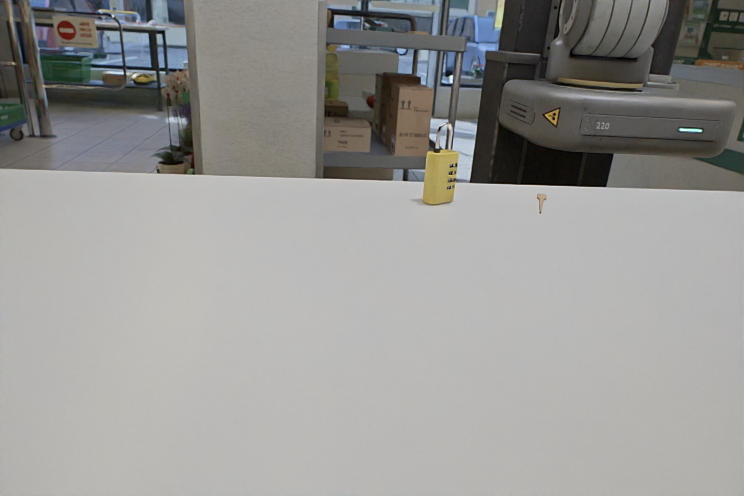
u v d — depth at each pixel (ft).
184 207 1.411
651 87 2.927
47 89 20.308
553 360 0.836
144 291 0.964
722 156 7.493
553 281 1.116
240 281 1.026
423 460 0.622
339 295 0.997
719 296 1.097
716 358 0.872
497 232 1.380
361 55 9.691
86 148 13.329
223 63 3.933
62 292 0.942
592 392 0.765
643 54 2.563
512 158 3.080
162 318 0.881
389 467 0.609
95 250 1.118
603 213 1.598
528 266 1.183
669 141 2.413
